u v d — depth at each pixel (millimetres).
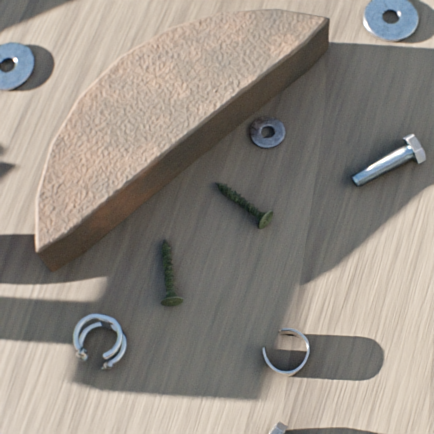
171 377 413
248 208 432
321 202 438
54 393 410
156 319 421
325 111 453
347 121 451
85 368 413
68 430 405
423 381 414
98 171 410
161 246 429
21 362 414
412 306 424
